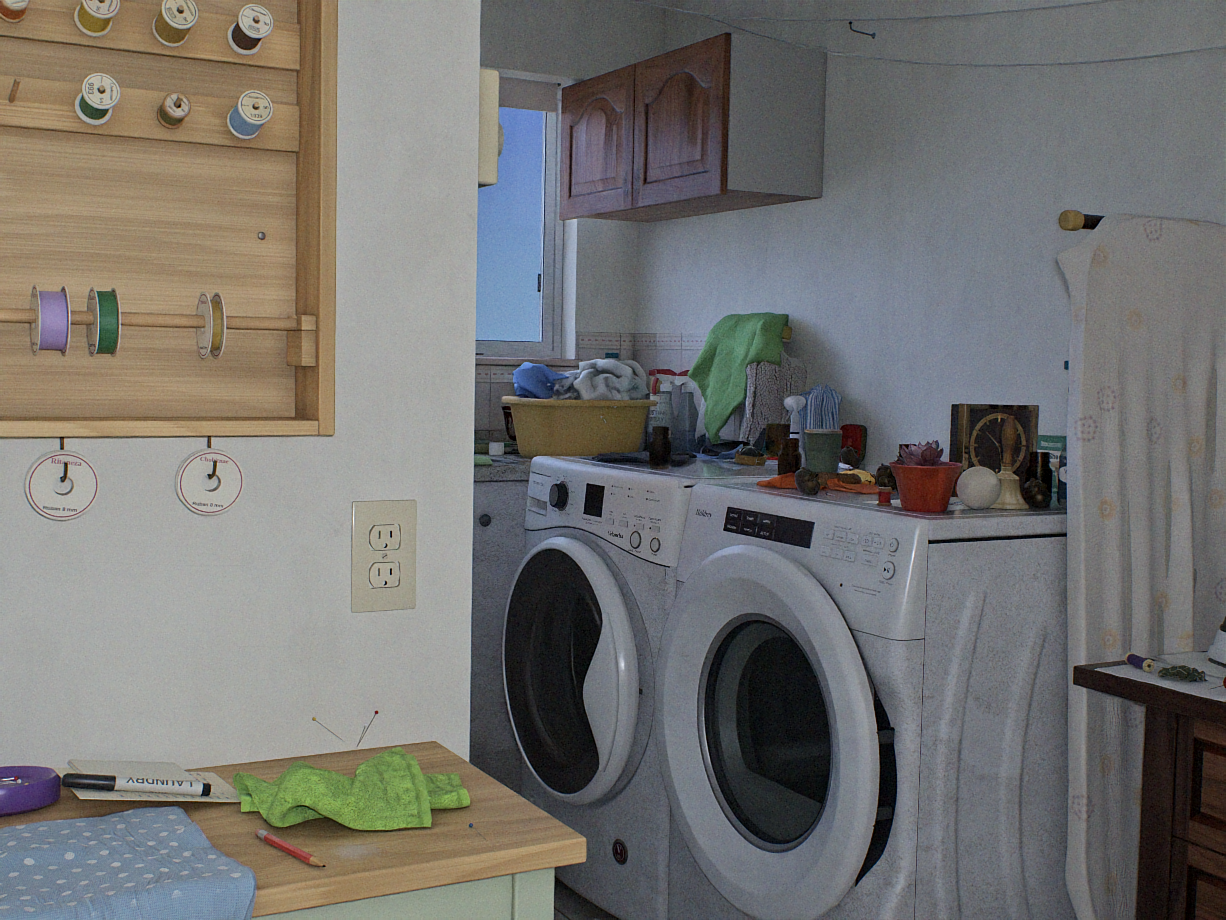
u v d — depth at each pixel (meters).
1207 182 2.780
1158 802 2.137
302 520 1.459
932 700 2.323
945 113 3.416
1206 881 2.071
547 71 4.340
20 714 1.344
